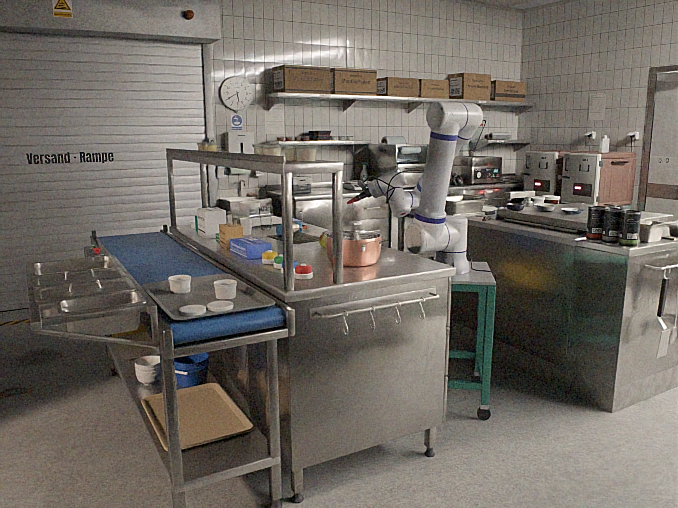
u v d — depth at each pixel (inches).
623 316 113.13
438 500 90.48
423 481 95.62
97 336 68.32
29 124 182.58
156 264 105.97
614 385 116.20
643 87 230.50
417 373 96.88
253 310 77.95
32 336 165.28
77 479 95.73
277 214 222.84
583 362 122.48
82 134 191.10
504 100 268.88
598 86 248.69
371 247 95.80
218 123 215.59
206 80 207.53
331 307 85.65
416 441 108.38
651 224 120.81
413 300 90.07
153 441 90.48
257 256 102.93
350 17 234.72
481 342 129.59
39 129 184.29
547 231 131.23
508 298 140.21
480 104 263.37
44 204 189.08
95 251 114.73
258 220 138.16
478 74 258.22
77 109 188.92
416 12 250.04
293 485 89.60
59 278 84.49
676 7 214.53
